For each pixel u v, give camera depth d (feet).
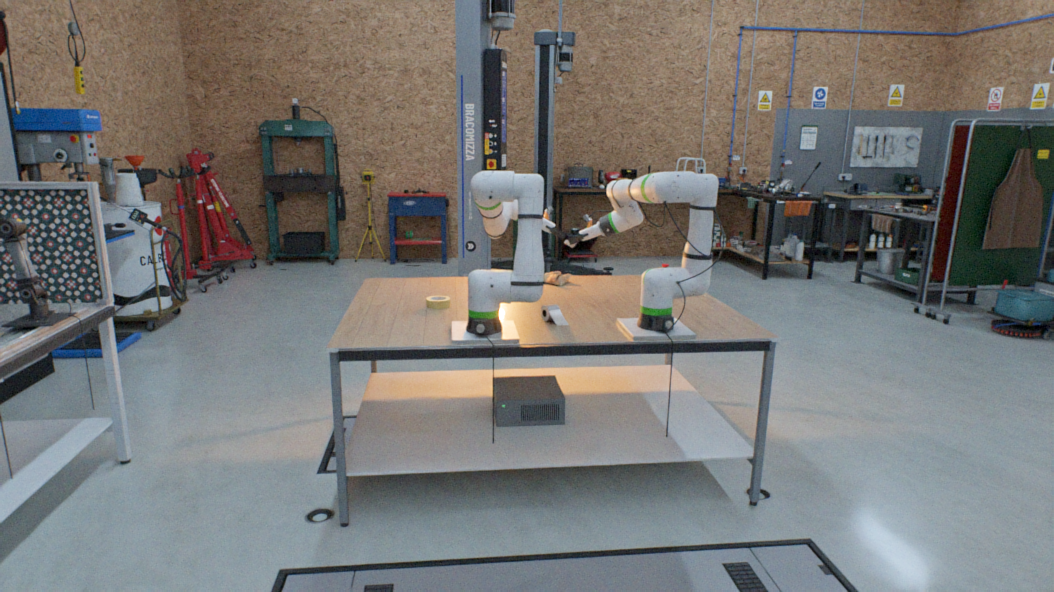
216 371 14.996
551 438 10.172
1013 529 9.253
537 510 9.581
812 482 10.456
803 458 11.240
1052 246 24.357
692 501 9.868
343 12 26.417
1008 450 11.621
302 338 17.486
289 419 12.527
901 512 9.643
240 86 26.647
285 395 13.671
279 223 28.090
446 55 27.228
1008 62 26.678
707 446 9.970
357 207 28.289
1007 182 18.775
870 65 29.273
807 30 28.605
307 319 19.278
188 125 26.637
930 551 8.735
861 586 8.033
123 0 21.422
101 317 9.740
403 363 15.668
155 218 17.984
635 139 28.907
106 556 8.427
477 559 8.454
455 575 8.145
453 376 12.737
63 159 15.142
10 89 15.811
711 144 29.330
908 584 8.080
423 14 26.761
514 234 28.101
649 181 8.906
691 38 28.147
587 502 9.806
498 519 9.344
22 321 8.782
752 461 9.706
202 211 24.152
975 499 10.017
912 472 10.810
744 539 8.947
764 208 30.309
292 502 9.712
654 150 29.114
